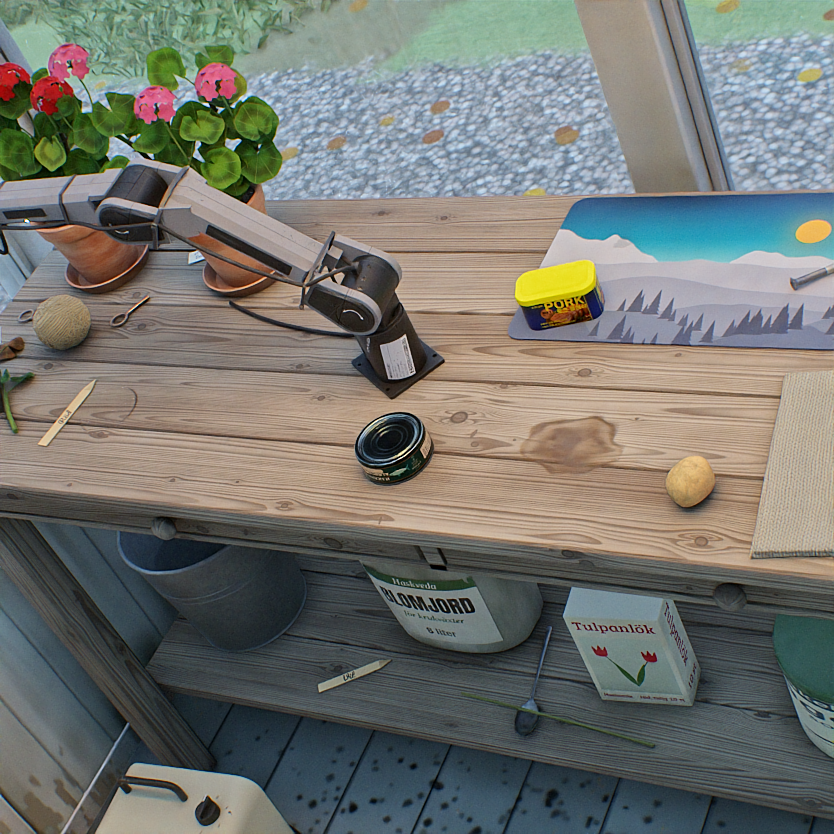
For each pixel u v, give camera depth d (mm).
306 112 4095
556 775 2416
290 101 4165
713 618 2239
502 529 1656
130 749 2744
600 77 1903
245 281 2123
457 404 1820
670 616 2073
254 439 1911
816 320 1705
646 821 2308
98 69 4698
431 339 1920
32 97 2050
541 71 3832
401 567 2222
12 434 2090
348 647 2444
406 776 2513
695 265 1839
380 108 3978
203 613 2432
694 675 2157
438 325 1935
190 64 4514
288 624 2513
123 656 2452
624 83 1895
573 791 2386
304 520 1778
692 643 2222
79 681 2632
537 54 3892
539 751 2186
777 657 1972
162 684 2532
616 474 1654
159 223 1791
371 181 3759
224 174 1980
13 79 2092
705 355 1732
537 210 2028
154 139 2012
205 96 1950
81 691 2637
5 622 2483
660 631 2042
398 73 4068
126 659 2458
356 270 1797
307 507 1787
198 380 2030
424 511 1716
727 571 1524
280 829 2408
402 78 4043
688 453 1639
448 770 2493
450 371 1866
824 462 1558
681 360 1740
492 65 3932
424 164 3729
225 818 2315
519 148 3635
